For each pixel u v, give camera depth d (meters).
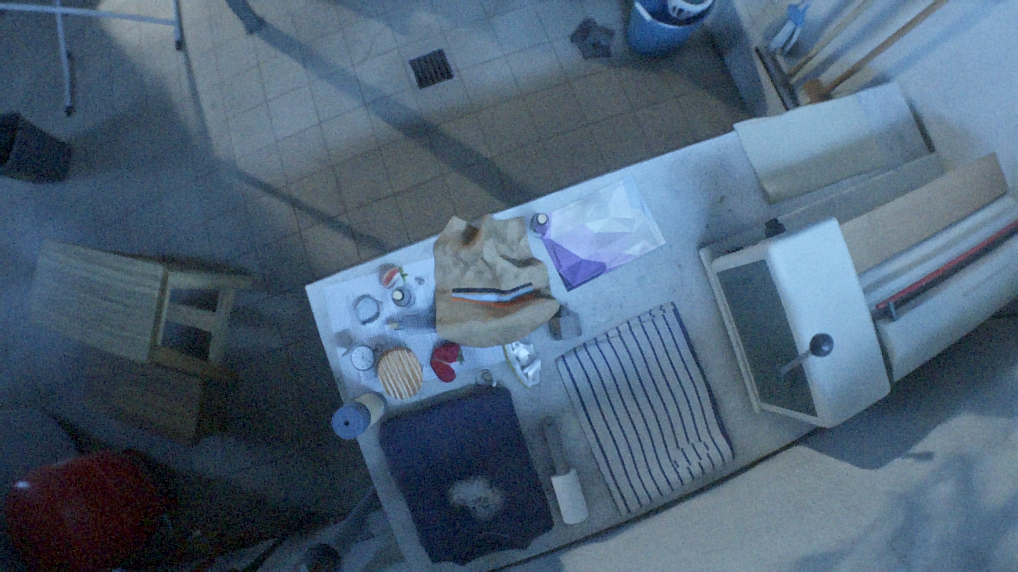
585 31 1.856
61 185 1.861
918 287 0.753
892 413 0.861
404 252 1.008
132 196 1.850
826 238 0.715
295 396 1.762
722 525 0.791
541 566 0.907
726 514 0.822
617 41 1.907
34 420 1.588
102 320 1.204
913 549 0.478
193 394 1.497
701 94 1.882
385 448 0.915
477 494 0.901
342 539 1.224
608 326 0.991
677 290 0.998
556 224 1.011
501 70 1.893
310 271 1.811
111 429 1.743
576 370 0.976
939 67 0.936
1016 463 0.488
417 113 1.875
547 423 0.956
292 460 1.736
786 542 0.650
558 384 0.979
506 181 1.844
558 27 1.914
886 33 1.060
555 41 1.907
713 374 0.979
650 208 1.016
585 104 1.876
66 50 1.943
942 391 0.819
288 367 1.773
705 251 0.967
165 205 1.844
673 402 0.970
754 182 1.022
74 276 1.219
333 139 1.866
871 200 0.977
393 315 0.994
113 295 1.212
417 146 1.860
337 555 1.165
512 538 0.930
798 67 1.423
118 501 1.354
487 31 1.913
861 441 0.826
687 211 1.015
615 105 1.876
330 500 1.720
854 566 0.516
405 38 1.912
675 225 1.012
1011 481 0.464
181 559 1.522
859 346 0.696
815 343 0.617
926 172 0.986
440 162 1.853
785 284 0.712
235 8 1.745
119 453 1.558
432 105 1.878
